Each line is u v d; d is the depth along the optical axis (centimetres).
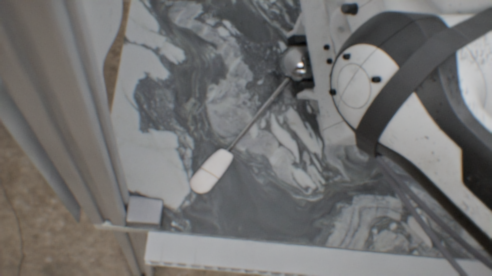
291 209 73.9
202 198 73.4
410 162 47.7
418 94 45.9
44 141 41.0
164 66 77.1
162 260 71.5
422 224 52.8
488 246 44.9
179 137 75.0
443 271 73.9
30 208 148.1
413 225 74.7
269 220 73.4
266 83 77.6
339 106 50.8
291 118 76.8
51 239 146.7
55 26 25.3
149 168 73.8
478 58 47.6
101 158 44.2
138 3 78.9
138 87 76.1
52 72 29.7
